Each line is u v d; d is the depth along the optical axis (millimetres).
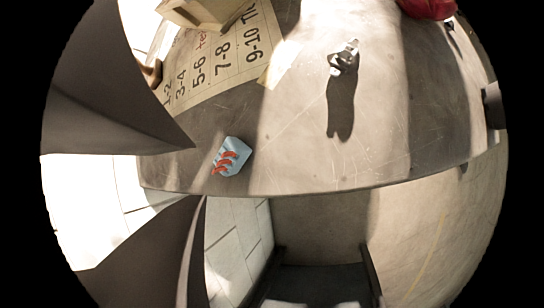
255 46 110
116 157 170
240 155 99
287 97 104
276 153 108
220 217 469
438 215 501
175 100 148
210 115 128
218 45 125
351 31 83
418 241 556
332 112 94
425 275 430
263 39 108
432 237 498
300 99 101
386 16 67
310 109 99
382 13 67
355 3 76
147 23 181
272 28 105
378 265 667
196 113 135
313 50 95
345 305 331
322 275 593
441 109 59
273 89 107
